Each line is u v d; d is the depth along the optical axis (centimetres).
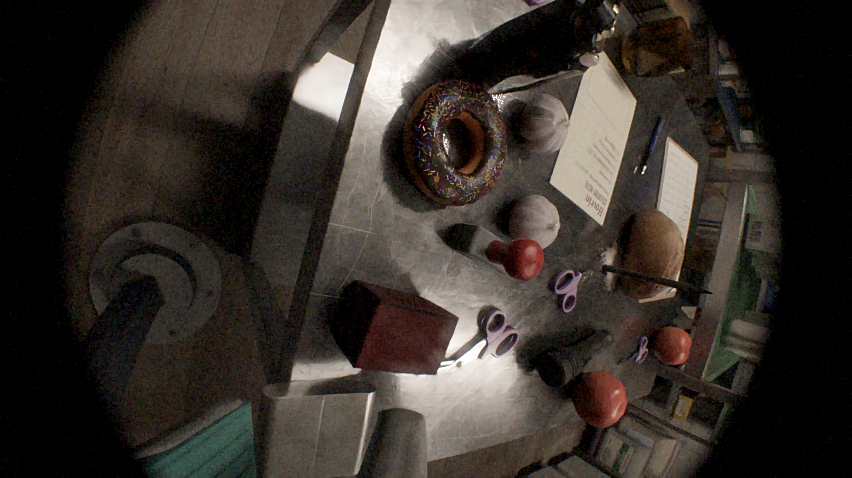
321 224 24.2
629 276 43.6
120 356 43.2
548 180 37.0
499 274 34.9
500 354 36.1
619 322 54.3
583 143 39.5
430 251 29.4
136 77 74.0
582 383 46.5
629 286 48.2
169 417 90.3
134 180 78.4
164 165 82.0
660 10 184.5
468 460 173.6
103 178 73.8
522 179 34.6
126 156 76.3
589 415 44.1
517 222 31.7
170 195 84.0
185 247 84.2
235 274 96.7
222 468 7.2
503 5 29.6
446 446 34.9
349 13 54.3
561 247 40.5
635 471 213.7
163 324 78.3
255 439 21.5
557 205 38.7
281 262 81.2
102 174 73.5
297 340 24.0
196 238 85.5
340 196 24.1
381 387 28.8
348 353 22.4
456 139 29.0
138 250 76.0
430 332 24.2
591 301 47.1
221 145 89.2
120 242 75.0
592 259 45.3
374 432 7.3
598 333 47.3
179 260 81.0
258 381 105.1
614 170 44.7
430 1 25.4
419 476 6.0
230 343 98.6
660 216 46.5
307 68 77.0
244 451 8.2
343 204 24.3
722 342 71.6
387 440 6.8
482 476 184.2
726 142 246.6
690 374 68.8
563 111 30.3
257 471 21.2
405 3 24.3
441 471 162.9
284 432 21.8
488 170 27.6
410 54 25.3
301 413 22.5
